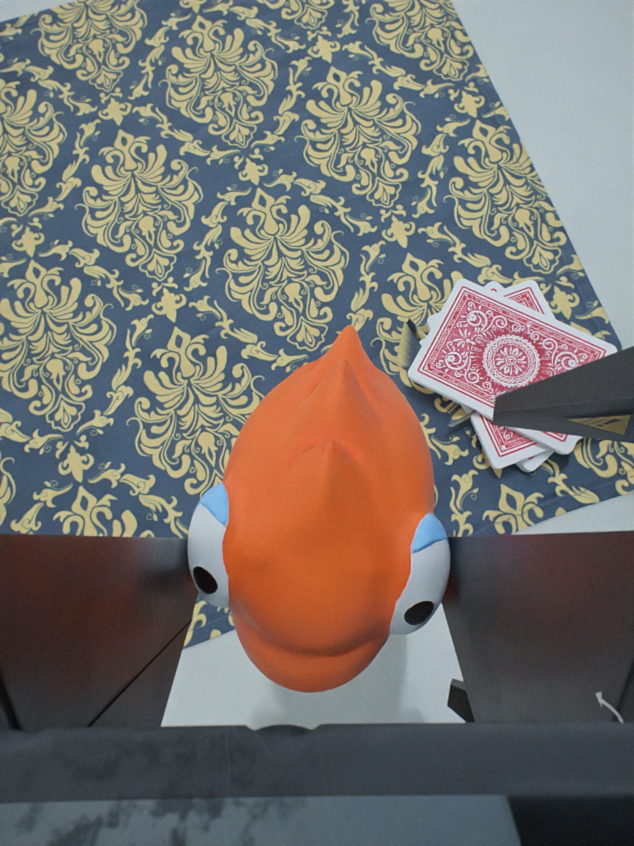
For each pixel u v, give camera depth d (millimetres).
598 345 283
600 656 58
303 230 326
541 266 313
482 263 316
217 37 367
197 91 355
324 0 371
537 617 75
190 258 324
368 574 108
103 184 340
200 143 345
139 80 360
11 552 53
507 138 336
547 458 285
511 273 313
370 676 263
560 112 341
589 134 336
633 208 321
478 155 334
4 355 314
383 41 360
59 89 361
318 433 115
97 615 74
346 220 327
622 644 54
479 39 358
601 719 58
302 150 341
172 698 264
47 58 368
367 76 353
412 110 345
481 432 279
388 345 304
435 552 113
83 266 327
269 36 365
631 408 128
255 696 263
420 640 266
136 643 89
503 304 291
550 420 148
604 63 348
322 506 104
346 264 319
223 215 331
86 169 344
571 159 332
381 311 311
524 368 281
